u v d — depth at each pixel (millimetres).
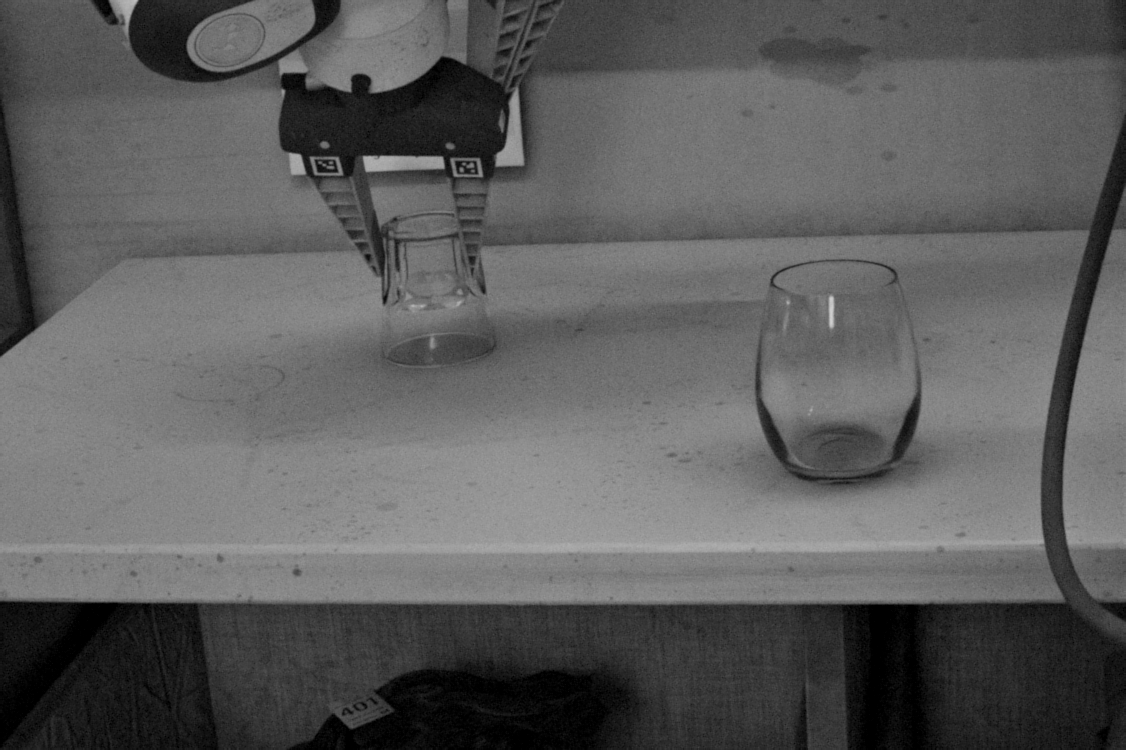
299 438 1300
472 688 1492
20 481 1266
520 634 1729
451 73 1254
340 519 1171
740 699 1716
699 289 1534
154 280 1675
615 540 1115
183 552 1152
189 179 1725
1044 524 712
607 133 1655
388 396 1362
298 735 1796
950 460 1184
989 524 1096
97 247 1758
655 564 1108
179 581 1158
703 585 1107
